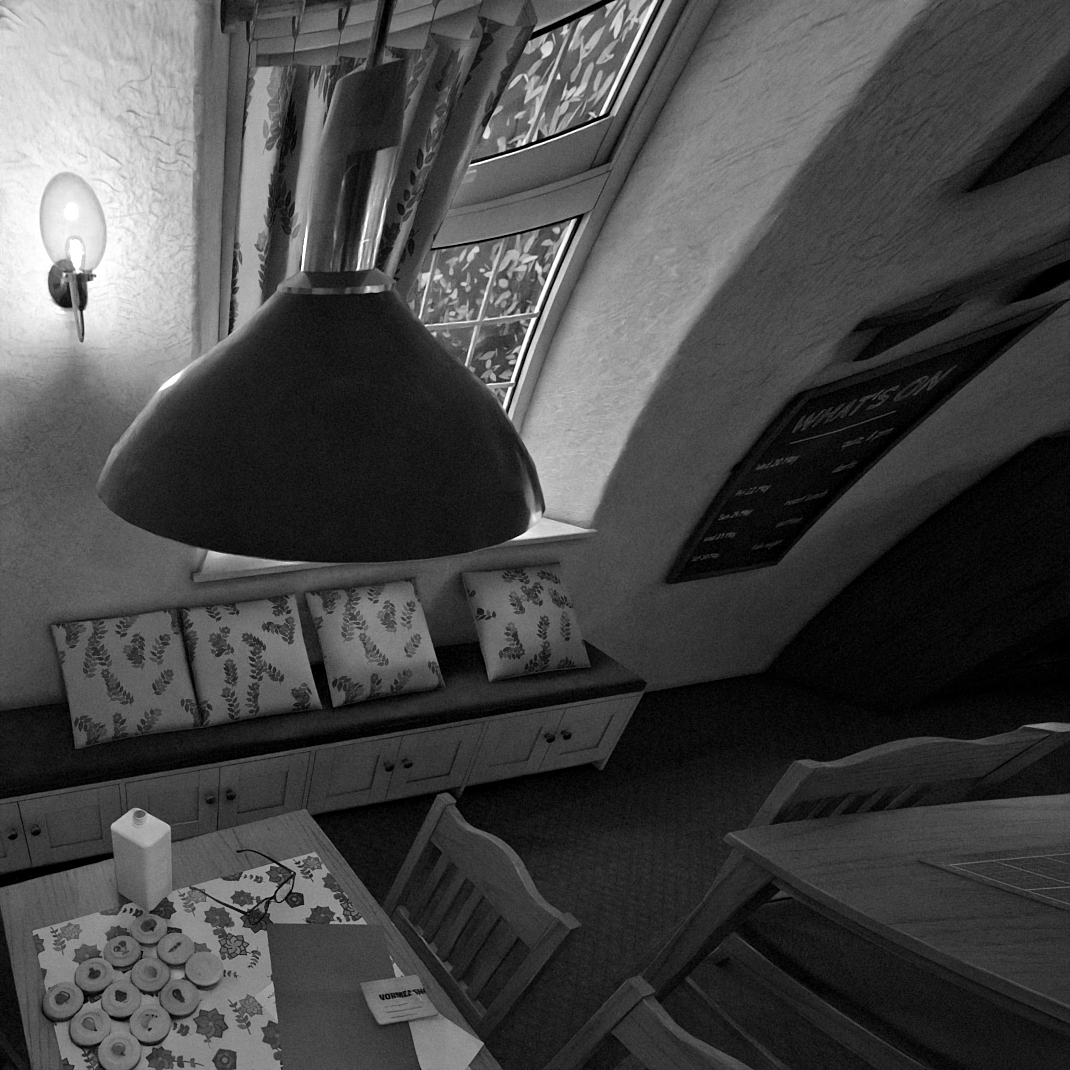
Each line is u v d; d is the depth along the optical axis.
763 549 2.719
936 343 2.385
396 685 2.288
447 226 2.031
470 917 1.308
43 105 1.453
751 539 2.669
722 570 2.728
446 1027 1.062
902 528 2.858
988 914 1.258
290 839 1.388
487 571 2.437
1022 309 2.406
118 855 1.202
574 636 2.416
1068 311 2.457
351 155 0.344
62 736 2.162
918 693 2.896
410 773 2.431
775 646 3.155
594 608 2.721
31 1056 1.036
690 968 1.613
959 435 2.638
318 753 2.235
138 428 0.417
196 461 0.368
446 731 2.322
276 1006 1.093
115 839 1.178
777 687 3.151
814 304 2.182
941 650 2.847
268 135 1.577
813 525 2.730
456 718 2.293
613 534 2.503
